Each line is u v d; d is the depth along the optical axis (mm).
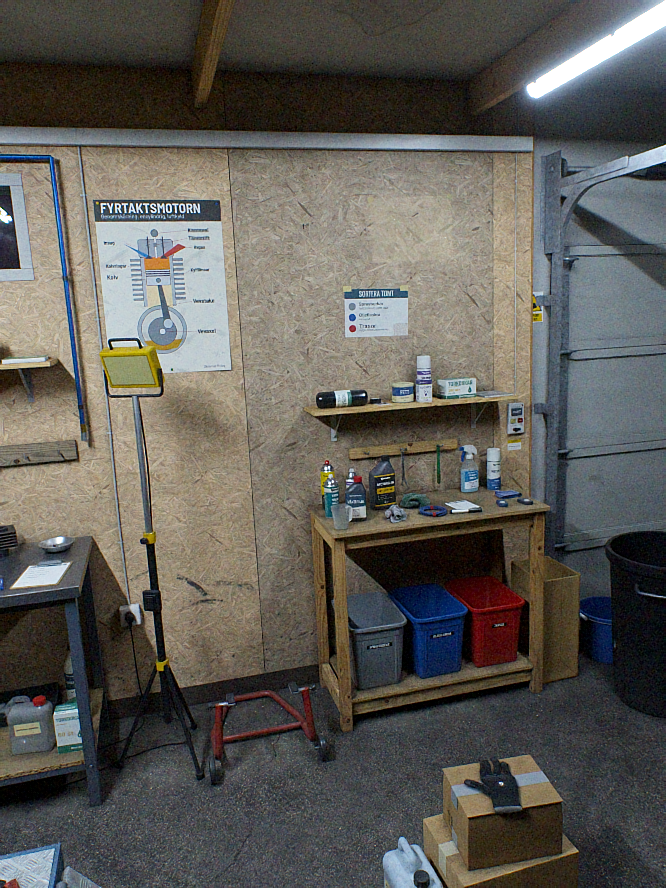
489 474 3286
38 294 2743
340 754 2815
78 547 2807
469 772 2037
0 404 2778
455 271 3181
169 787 2665
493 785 1954
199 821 2477
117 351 2494
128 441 2934
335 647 3360
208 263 2889
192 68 2684
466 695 3199
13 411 2795
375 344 3143
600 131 3294
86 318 2805
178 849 2351
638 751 2747
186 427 2987
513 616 3128
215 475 3057
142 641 3104
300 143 2864
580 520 3616
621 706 3056
